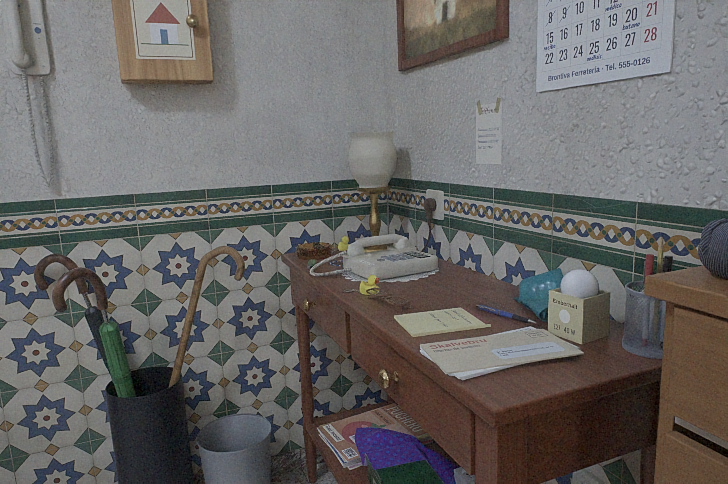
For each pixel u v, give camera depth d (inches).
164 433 56.01
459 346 32.36
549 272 42.29
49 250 56.95
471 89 50.89
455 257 56.92
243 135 62.84
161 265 61.59
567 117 39.84
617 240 36.77
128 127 58.01
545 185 42.83
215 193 62.66
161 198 60.45
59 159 55.97
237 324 66.16
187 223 61.97
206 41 56.84
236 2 60.24
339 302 45.46
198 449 66.75
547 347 31.65
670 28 31.27
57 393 59.46
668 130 32.32
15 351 57.21
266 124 63.67
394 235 55.83
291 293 65.13
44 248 56.74
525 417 26.20
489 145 49.12
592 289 33.07
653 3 32.11
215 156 61.99
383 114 69.25
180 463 58.01
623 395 30.44
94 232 58.35
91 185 57.51
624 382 28.57
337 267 56.48
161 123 59.21
